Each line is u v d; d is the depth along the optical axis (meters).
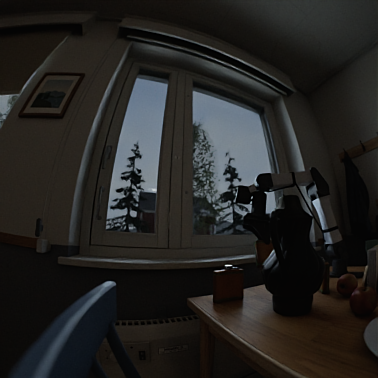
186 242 0.831
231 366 0.494
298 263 0.290
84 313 0.124
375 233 0.938
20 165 0.485
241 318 0.309
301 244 0.319
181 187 0.891
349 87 1.099
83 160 0.615
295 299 0.286
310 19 0.744
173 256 0.787
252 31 1.018
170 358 0.437
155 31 0.818
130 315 0.520
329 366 0.105
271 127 1.358
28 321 0.358
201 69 1.155
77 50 0.692
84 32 0.718
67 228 0.519
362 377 0.065
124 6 0.764
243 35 1.075
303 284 0.271
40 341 0.058
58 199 0.528
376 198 0.961
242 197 0.620
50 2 0.516
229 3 0.778
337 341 0.147
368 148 1.014
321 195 0.560
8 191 0.446
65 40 0.674
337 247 0.498
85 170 0.667
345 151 1.248
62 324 0.087
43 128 0.550
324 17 0.674
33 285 0.413
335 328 0.184
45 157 0.536
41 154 0.530
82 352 0.096
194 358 0.463
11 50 0.472
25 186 0.482
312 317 0.250
